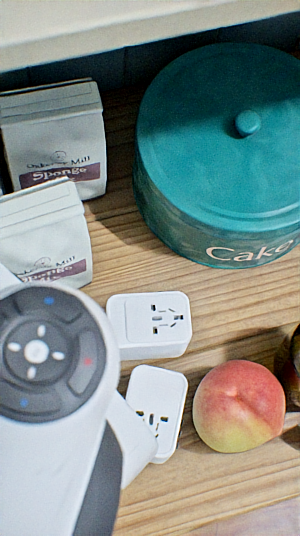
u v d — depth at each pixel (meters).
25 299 0.359
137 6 0.327
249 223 0.644
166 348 0.663
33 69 0.724
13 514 0.353
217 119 0.679
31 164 0.654
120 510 0.651
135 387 0.638
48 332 0.353
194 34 0.747
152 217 0.719
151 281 0.727
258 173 0.662
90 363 0.350
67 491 0.361
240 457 0.673
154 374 0.643
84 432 0.357
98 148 0.655
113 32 0.331
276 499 0.663
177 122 0.675
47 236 0.594
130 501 0.654
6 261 0.595
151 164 0.658
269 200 0.653
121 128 0.785
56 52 0.333
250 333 0.715
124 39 0.338
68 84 0.635
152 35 0.341
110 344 0.361
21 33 0.318
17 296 0.360
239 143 0.671
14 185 0.681
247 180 0.659
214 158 0.664
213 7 0.335
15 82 0.736
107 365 0.355
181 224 0.675
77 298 0.368
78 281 0.699
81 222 0.597
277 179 0.661
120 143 0.778
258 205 0.651
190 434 0.678
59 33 0.321
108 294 0.720
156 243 0.741
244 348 0.709
